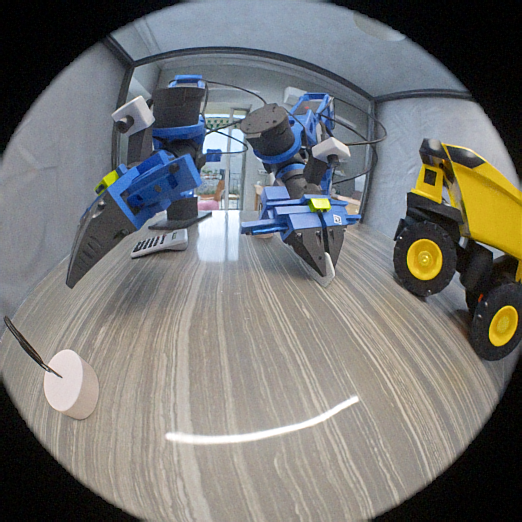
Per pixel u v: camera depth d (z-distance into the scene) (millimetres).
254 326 146
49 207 129
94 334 99
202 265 233
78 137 133
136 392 71
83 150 182
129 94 914
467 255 105
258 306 170
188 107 95
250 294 186
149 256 247
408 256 196
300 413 76
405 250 202
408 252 195
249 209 2488
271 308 168
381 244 431
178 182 74
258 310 164
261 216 199
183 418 66
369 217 671
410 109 194
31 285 90
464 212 96
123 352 96
